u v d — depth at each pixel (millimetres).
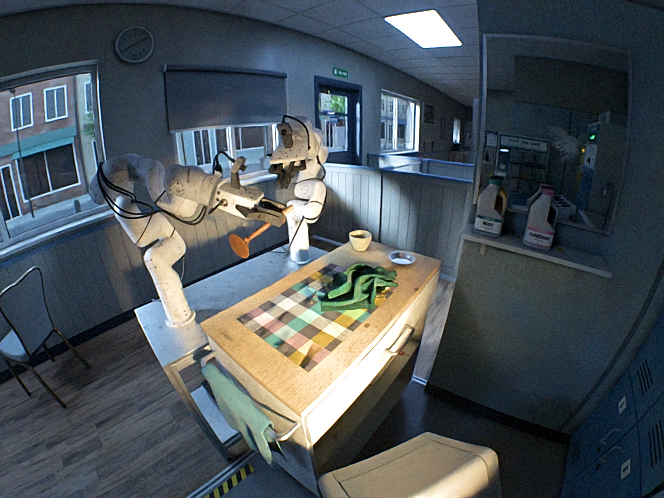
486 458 378
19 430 673
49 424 839
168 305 841
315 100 3125
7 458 456
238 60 2182
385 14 2134
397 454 536
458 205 2292
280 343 661
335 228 3347
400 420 1246
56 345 1377
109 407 1131
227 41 2018
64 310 1439
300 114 3018
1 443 505
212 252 2551
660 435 259
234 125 2364
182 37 1684
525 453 911
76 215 1524
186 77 1848
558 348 847
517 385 1012
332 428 823
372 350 672
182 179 545
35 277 992
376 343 694
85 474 681
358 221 3086
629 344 620
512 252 897
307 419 494
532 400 971
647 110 415
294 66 2728
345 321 743
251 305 813
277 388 529
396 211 2731
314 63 2943
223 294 1080
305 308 801
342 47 3234
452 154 8284
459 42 2654
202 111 2070
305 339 676
